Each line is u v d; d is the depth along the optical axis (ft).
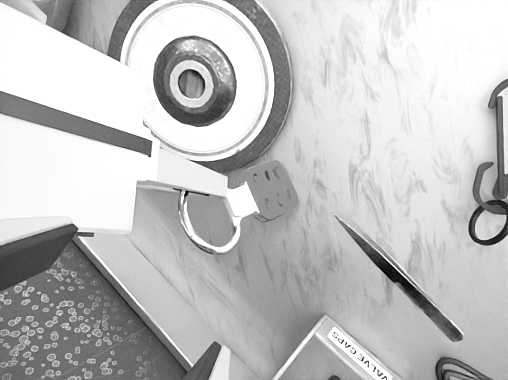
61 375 1.026
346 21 0.874
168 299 1.303
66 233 0.259
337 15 0.882
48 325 1.110
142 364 1.147
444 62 0.790
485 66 0.753
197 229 1.241
